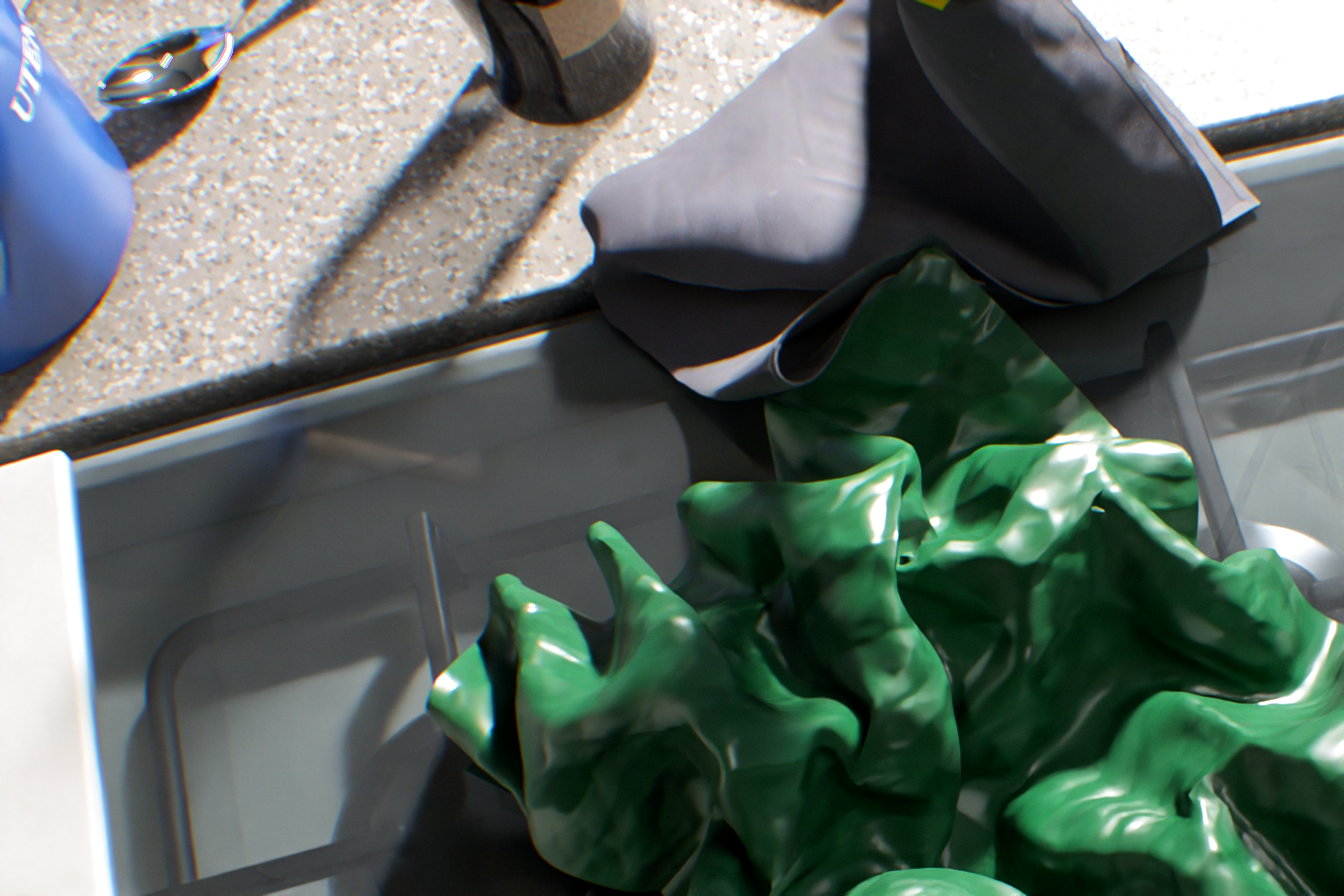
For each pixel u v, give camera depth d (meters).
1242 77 0.676
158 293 0.656
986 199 0.656
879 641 0.545
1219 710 0.563
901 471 0.569
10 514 0.625
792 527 0.560
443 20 0.690
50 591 0.616
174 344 0.649
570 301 0.661
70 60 0.690
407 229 0.662
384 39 0.688
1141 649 0.595
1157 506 0.597
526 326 0.667
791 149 0.646
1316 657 0.602
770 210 0.629
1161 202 0.617
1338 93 0.673
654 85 0.679
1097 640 0.591
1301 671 0.600
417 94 0.680
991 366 0.619
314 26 0.691
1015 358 0.618
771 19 0.687
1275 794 0.545
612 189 0.634
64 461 0.633
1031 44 0.576
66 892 0.583
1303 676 0.599
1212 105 0.672
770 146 0.644
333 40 0.689
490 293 0.652
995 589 0.565
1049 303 0.637
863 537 0.555
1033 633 0.566
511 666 0.598
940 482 0.618
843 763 0.546
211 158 0.673
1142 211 0.615
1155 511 0.597
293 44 0.689
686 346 0.641
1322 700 0.581
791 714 0.529
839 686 0.558
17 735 0.600
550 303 0.658
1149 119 0.605
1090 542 0.570
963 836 0.587
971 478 0.604
